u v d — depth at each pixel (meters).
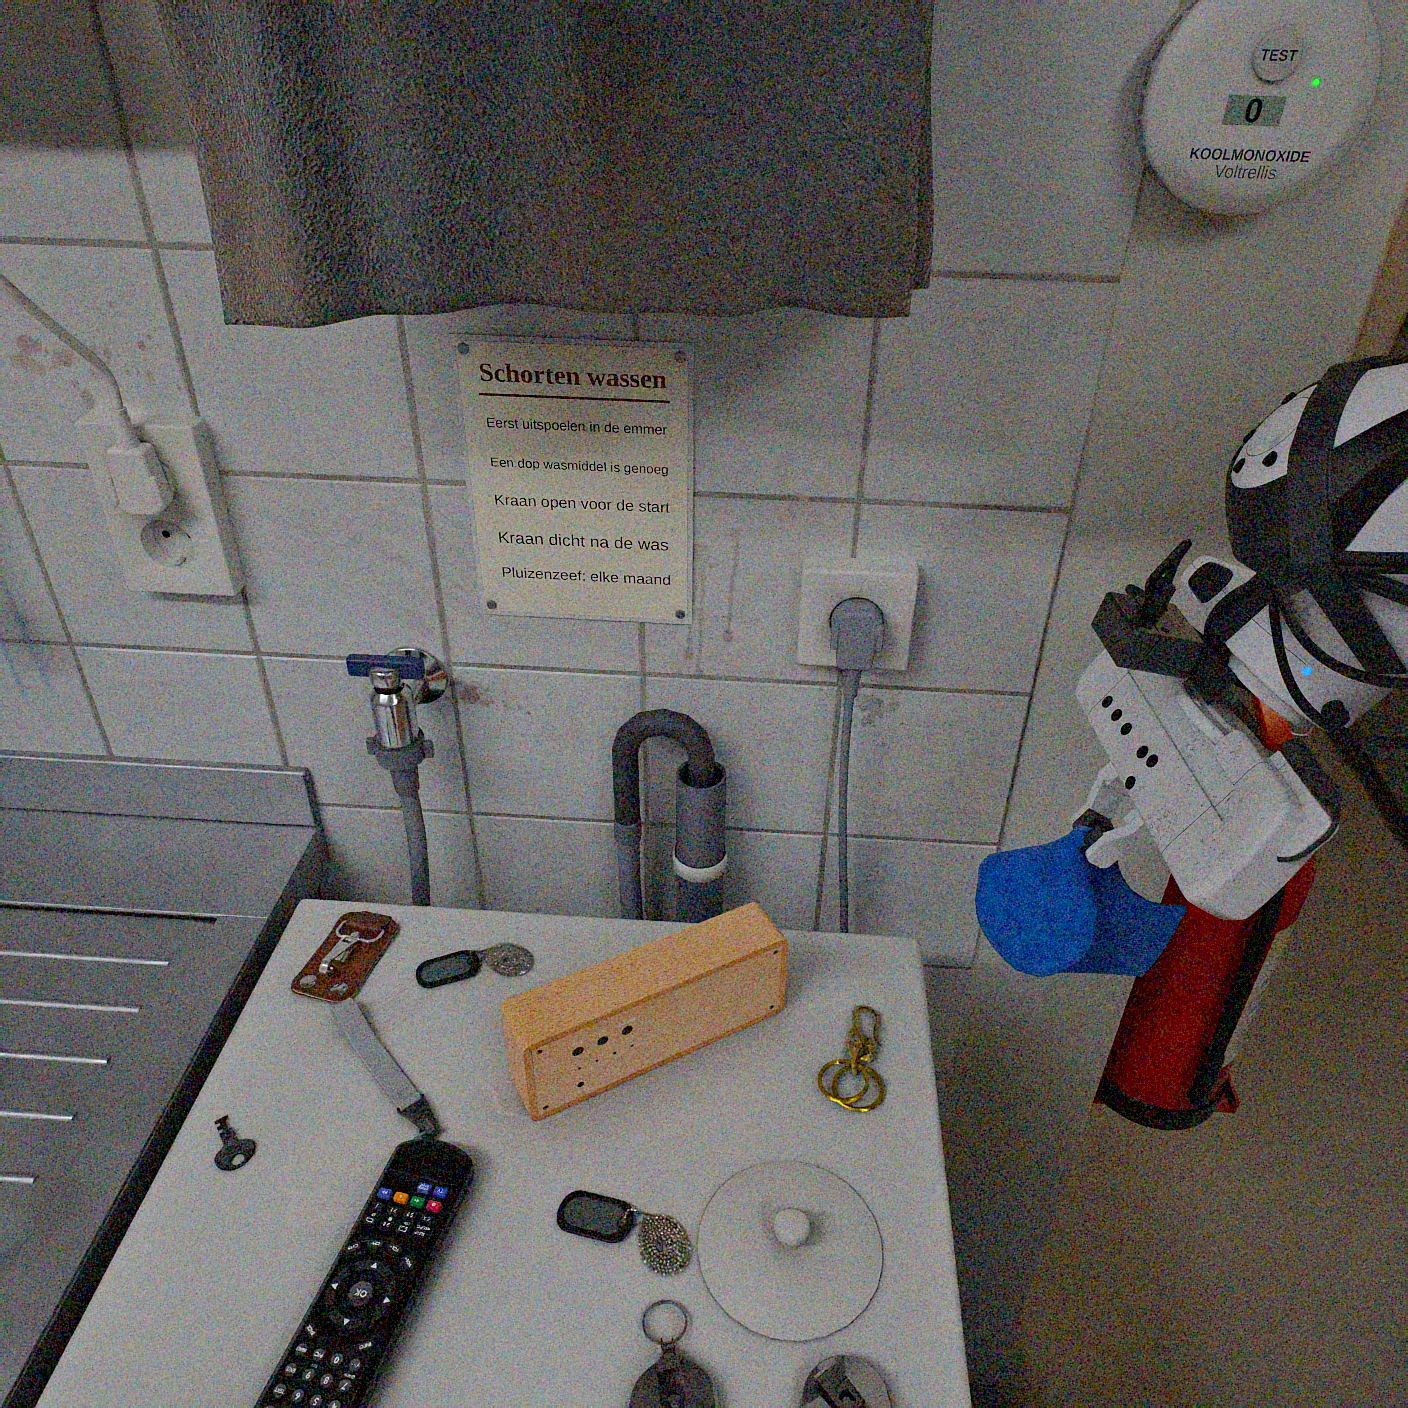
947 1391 0.604
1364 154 0.635
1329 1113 1.793
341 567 0.830
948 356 0.711
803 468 0.761
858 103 0.502
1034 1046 1.089
